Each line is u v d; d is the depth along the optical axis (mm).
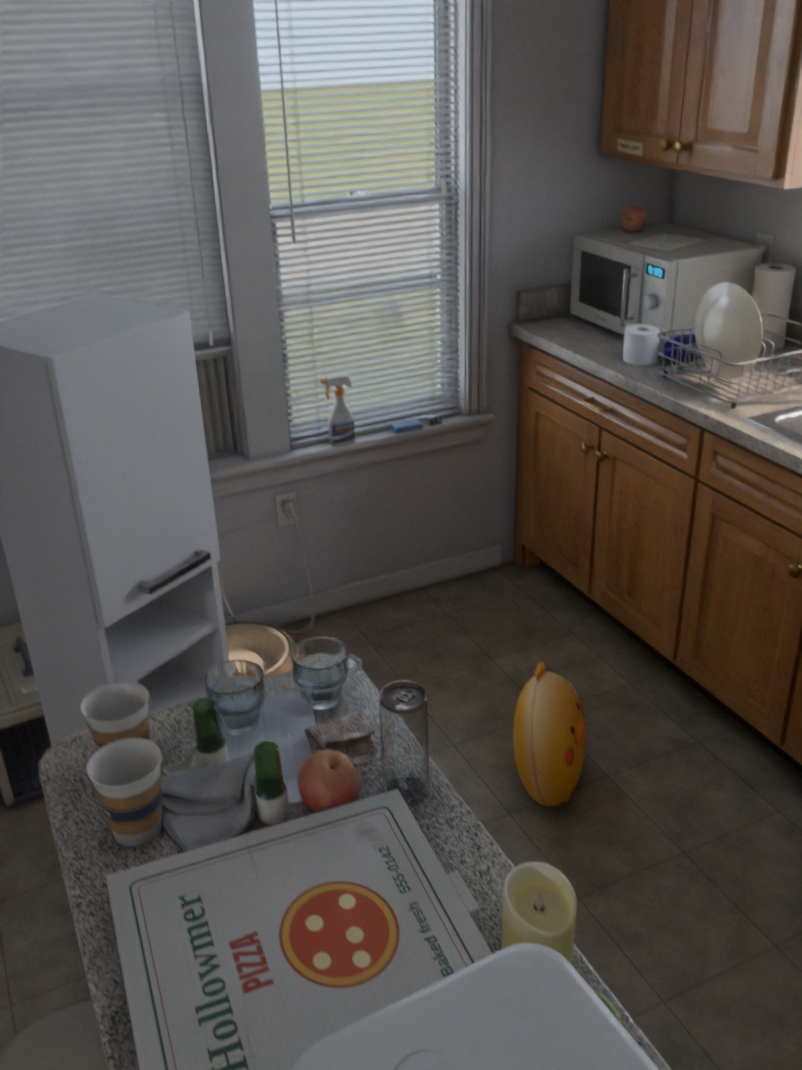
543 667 2552
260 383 2979
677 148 2772
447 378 3345
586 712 2913
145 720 1347
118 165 2593
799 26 2384
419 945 1062
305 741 1430
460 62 2882
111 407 1703
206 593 2089
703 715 2886
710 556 2664
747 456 2441
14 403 1685
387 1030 705
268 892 1132
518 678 3069
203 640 2164
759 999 2065
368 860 1170
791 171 2522
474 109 2917
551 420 3229
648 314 2938
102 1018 1046
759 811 2541
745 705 2659
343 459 3207
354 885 1137
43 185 2538
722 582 2633
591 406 2926
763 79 2498
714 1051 1966
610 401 2913
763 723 2609
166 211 2692
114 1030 1032
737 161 2627
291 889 1135
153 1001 1011
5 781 2588
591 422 3026
